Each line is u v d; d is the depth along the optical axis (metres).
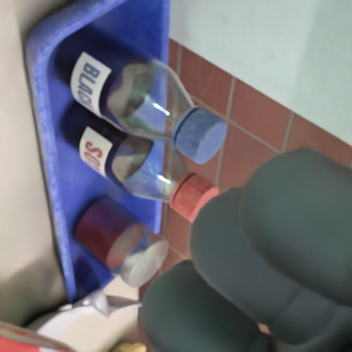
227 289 0.094
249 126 0.571
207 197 0.455
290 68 0.503
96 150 0.474
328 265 0.069
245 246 0.091
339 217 0.068
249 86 0.544
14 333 0.518
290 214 0.069
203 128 0.398
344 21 0.448
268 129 0.557
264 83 0.531
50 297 0.641
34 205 0.532
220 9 0.519
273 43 0.501
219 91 0.573
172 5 0.554
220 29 0.531
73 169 0.543
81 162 0.547
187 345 0.106
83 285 0.617
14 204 0.509
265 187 0.071
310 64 0.488
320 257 0.069
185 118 0.406
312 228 0.068
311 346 0.091
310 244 0.069
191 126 0.401
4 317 0.592
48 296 0.636
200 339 0.105
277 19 0.486
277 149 0.563
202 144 0.400
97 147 0.473
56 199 0.476
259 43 0.511
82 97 0.434
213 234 0.093
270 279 0.090
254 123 0.565
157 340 0.108
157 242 0.568
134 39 0.483
